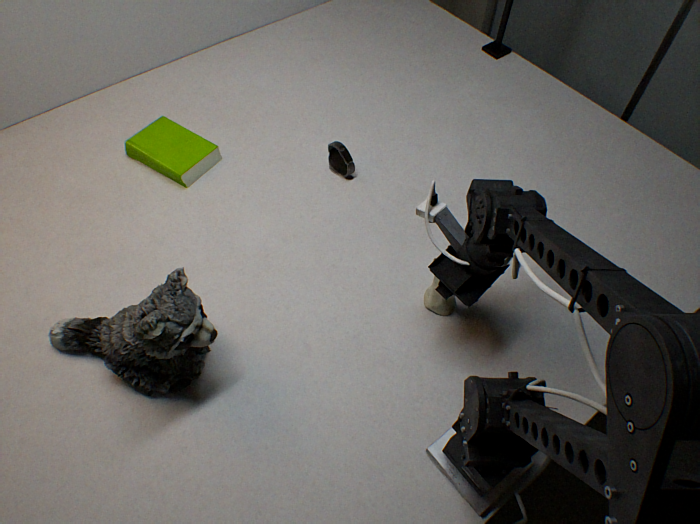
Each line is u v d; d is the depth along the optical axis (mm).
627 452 286
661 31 1554
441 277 774
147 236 1010
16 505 720
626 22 1630
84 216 1039
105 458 762
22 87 1161
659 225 1042
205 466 758
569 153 1164
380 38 1431
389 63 1360
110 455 764
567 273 438
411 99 1271
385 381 840
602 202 1077
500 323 905
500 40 1364
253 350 870
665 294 944
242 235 1014
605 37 1714
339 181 1103
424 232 1024
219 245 999
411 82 1312
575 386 837
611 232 1030
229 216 1043
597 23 1712
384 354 868
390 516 721
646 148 1179
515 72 1345
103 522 710
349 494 738
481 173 1123
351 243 1006
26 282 944
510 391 609
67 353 861
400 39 1429
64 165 1125
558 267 460
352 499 734
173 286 708
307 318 907
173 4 1255
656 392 261
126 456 764
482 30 2085
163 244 999
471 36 1443
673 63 1573
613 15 1653
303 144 1171
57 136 1180
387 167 1130
